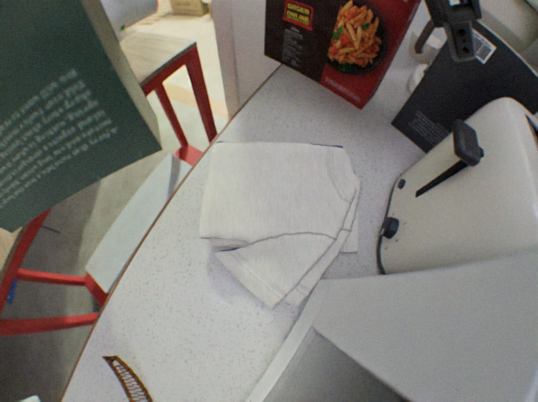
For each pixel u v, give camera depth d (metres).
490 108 0.105
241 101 1.207
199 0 1.910
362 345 0.074
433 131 0.256
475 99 0.173
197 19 2.108
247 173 0.241
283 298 0.209
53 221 1.126
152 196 0.948
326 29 0.247
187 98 1.513
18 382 0.585
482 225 0.093
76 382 0.154
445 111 0.220
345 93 0.317
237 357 0.191
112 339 0.188
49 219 1.129
